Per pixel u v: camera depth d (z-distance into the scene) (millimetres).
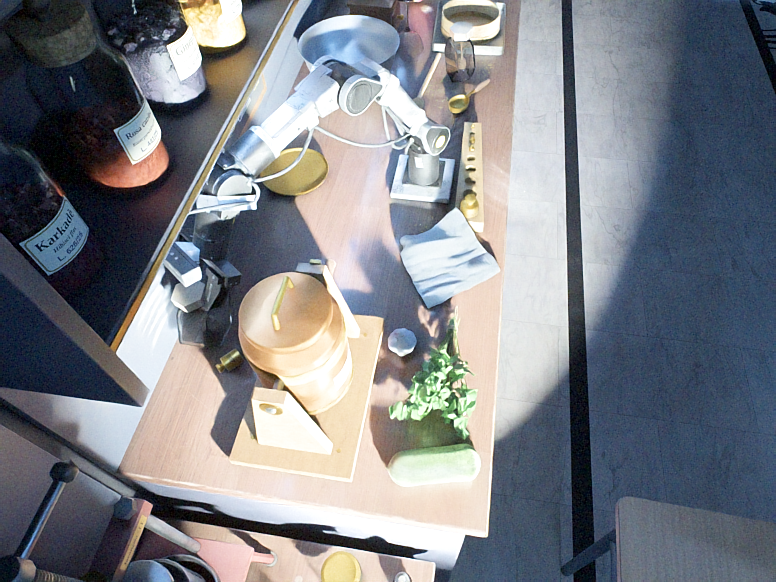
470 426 905
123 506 646
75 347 474
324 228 1168
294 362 723
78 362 502
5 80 594
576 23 3289
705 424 1824
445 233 1126
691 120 2739
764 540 1050
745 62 3017
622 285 2162
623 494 1700
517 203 2434
